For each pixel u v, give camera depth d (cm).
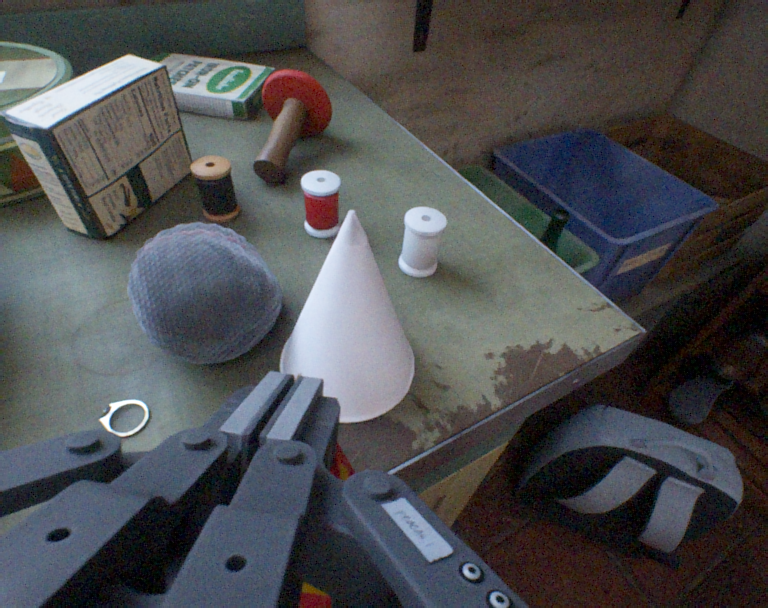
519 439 120.4
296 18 57.4
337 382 21.9
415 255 29.6
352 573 7.3
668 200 93.3
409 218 28.5
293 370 23.4
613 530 95.6
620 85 105.2
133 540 5.8
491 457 45.0
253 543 5.5
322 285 20.1
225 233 25.0
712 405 118.2
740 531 107.7
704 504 76.1
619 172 101.1
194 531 8.1
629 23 92.2
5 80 32.8
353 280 19.2
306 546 7.6
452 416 23.8
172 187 35.9
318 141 43.1
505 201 89.9
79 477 7.3
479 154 96.9
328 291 19.8
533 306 29.9
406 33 68.9
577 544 103.1
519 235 35.1
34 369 23.9
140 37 50.5
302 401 10.7
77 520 5.5
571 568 99.6
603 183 105.4
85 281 28.5
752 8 100.6
